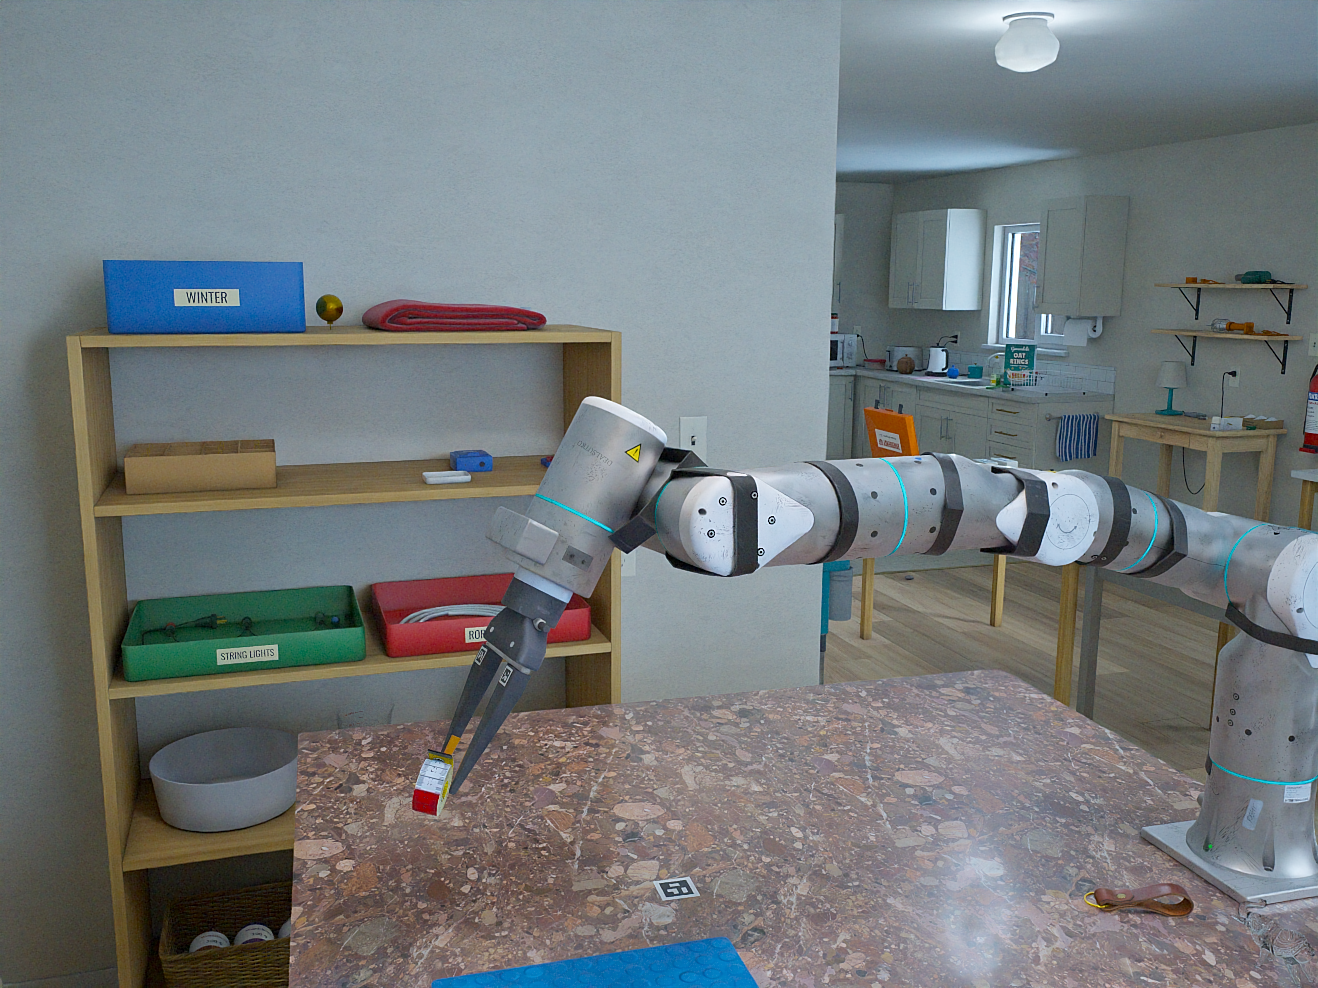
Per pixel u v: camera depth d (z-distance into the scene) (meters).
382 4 2.468
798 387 2.921
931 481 1.208
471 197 2.593
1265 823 1.452
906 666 4.988
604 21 2.618
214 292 2.135
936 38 3.934
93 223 2.369
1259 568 1.419
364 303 2.560
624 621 2.882
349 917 1.375
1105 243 7.192
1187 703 4.572
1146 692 4.691
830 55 2.798
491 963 1.285
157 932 2.654
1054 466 7.357
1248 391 6.404
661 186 2.723
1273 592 1.399
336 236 2.518
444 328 2.296
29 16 2.273
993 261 8.565
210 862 2.664
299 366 2.540
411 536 2.681
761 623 3.002
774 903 1.413
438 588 2.685
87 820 2.564
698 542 1.098
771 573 2.986
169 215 2.410
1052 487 1.244
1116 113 5.649
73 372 2.044
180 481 2.229
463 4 2.518
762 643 3.013
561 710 2.040
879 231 9.850
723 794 1.711
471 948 1.313
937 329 9.306
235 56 2.397
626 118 2.671
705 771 1.791
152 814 2.411
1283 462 6.207
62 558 2.458
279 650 2.263
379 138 2.512
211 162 2.417
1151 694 4.669
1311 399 5.822
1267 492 6.195
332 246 2.519
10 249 2.330
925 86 4.905
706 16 2.688
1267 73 4.547
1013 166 8.275
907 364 8.888
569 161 2.647
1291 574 1.379
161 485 2.220
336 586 2.612
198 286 2.126
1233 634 4.220
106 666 2.147
